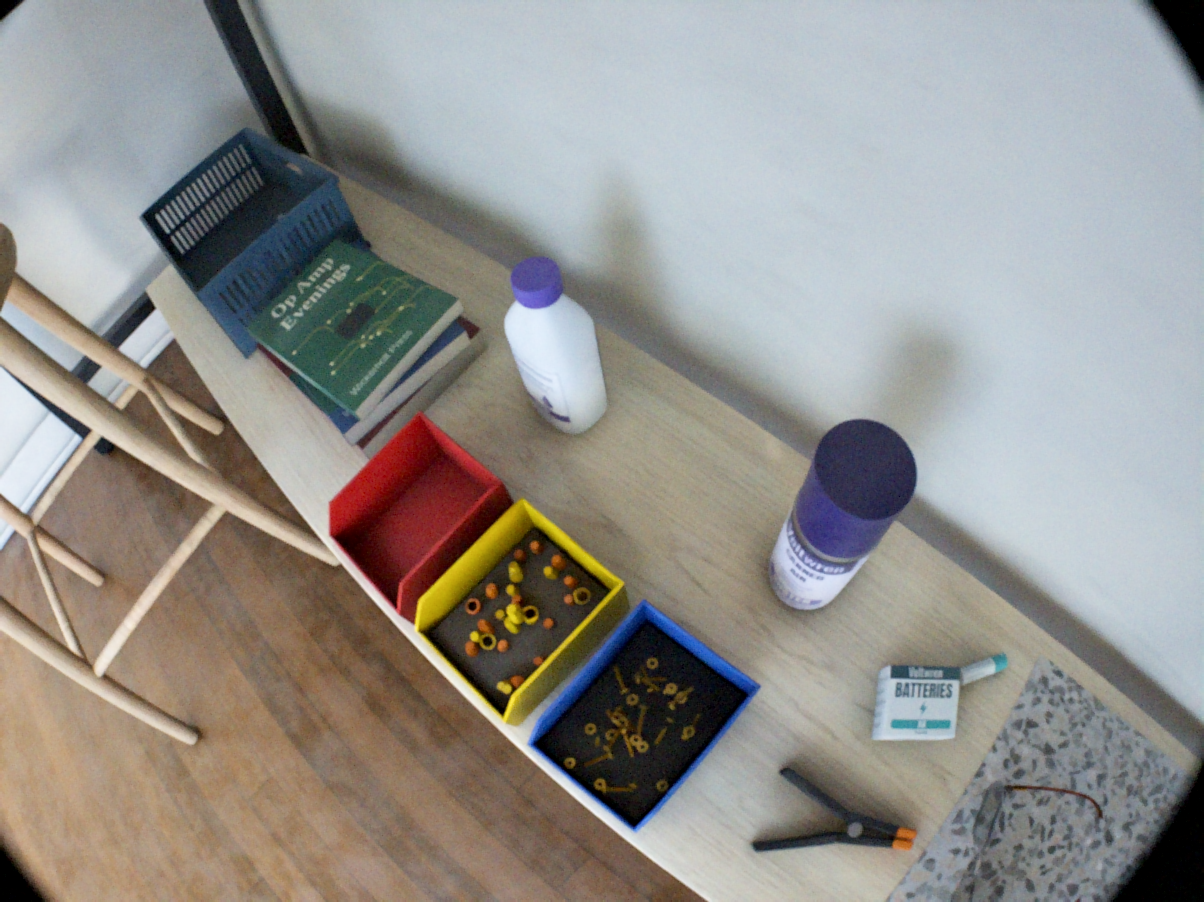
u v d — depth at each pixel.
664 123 0.436
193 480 0.553
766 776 0.427
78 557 0.738
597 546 0.544
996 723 0.407
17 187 0.644
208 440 0.904
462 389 0.645
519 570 0.502
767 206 0.428
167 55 0.742
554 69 0.468
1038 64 0.204
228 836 0.593
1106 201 0.222
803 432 0.608
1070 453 0.351
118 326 0.839
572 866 0.559
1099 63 0.175
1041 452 0.375
